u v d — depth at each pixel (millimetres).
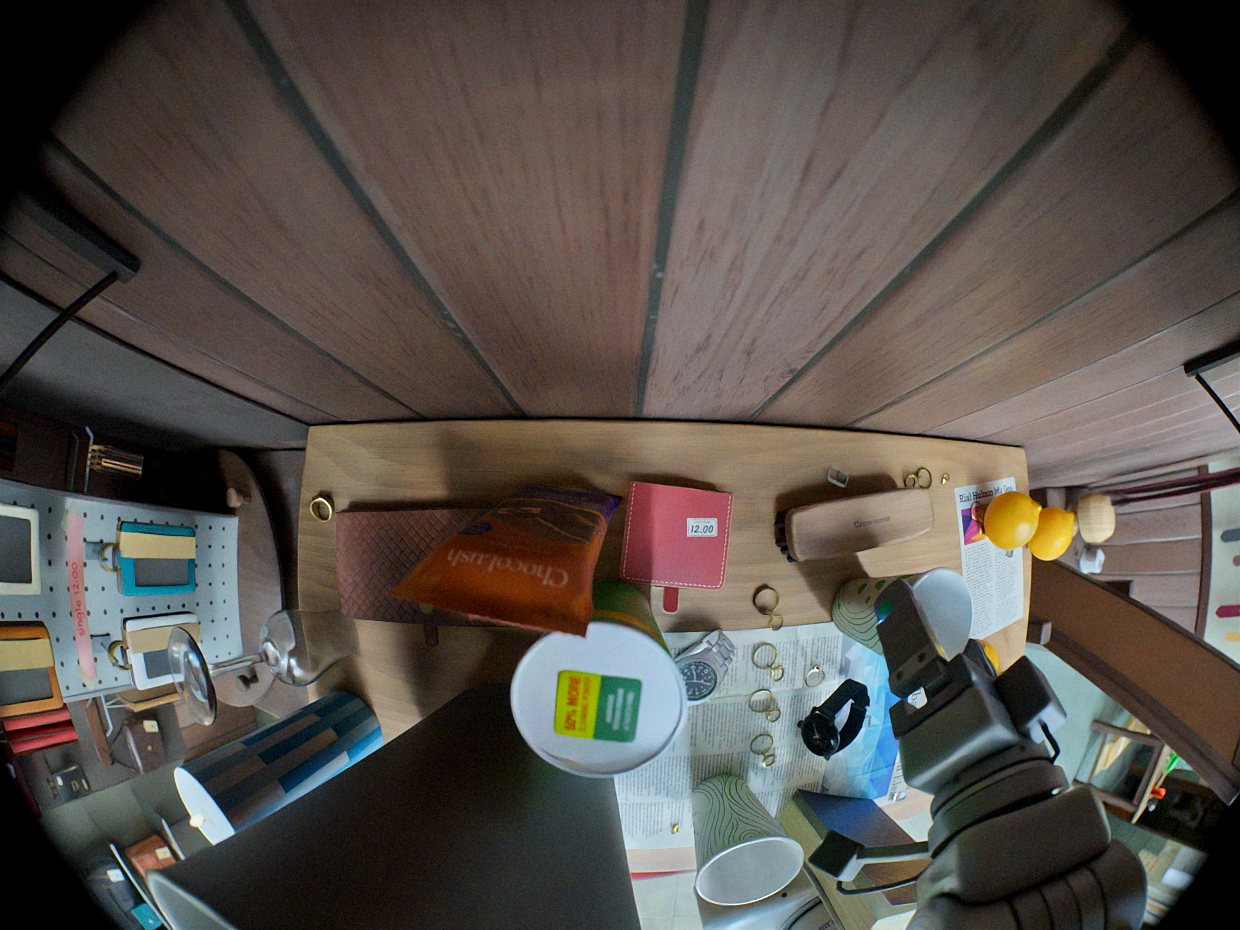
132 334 94
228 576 340
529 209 104
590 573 170
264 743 157
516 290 149
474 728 179
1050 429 271
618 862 122
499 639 301
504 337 191
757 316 168
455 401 289
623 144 80
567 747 130
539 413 324
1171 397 117
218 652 295
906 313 146
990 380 196
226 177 51
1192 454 221
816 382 240
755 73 54
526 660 133
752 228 111
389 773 111
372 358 201
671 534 294
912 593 194
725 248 123
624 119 71
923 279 119
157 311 91
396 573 283
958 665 128
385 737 281
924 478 333
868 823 229
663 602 282
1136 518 526
